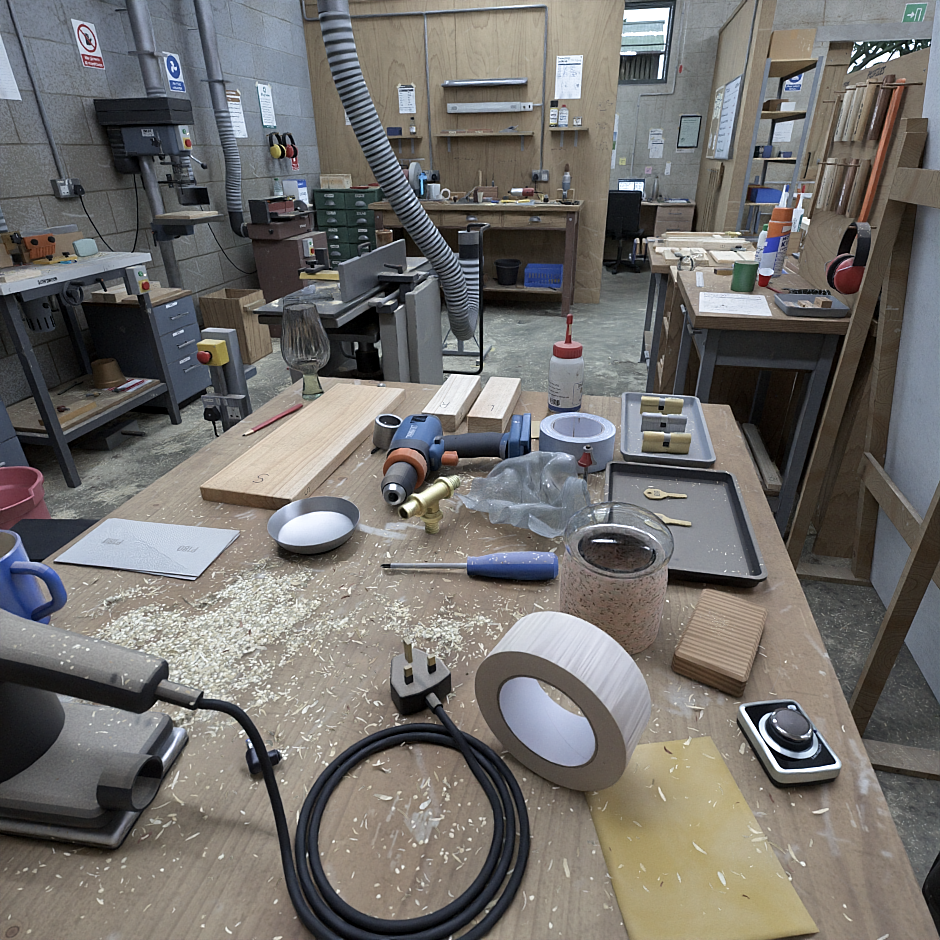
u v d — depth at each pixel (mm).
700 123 7036
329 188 5478
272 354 4360
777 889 385
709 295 2068
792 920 368
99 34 3215
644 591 531
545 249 5564
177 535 743
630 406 1102
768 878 391
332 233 5629
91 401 2779
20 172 2866
